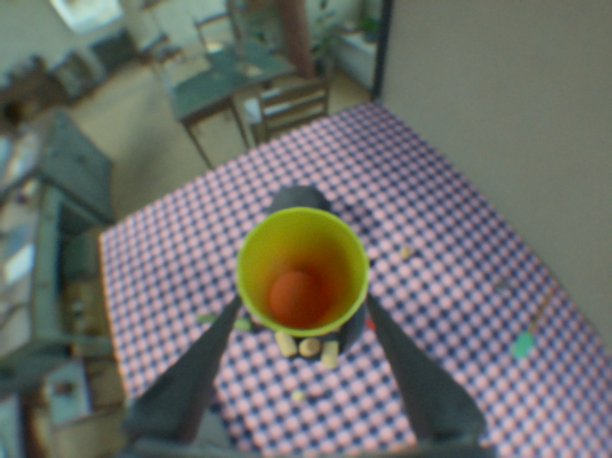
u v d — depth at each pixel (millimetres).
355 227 718
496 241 656
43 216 1086
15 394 767
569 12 282
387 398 507
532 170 525
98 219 1730
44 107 2878
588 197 412
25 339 707
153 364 577
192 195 827
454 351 537
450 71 600
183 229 766
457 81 601
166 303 656
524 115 479
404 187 768
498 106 530
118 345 603
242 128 1606
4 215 1072
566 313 530
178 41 3435
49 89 2746
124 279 701
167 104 2647
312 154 861
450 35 529
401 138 869
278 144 899
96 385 1271
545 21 325
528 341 512
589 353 469
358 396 516
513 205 633
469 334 550
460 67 565
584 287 494
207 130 2286
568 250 513
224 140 2183
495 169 643
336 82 2483
